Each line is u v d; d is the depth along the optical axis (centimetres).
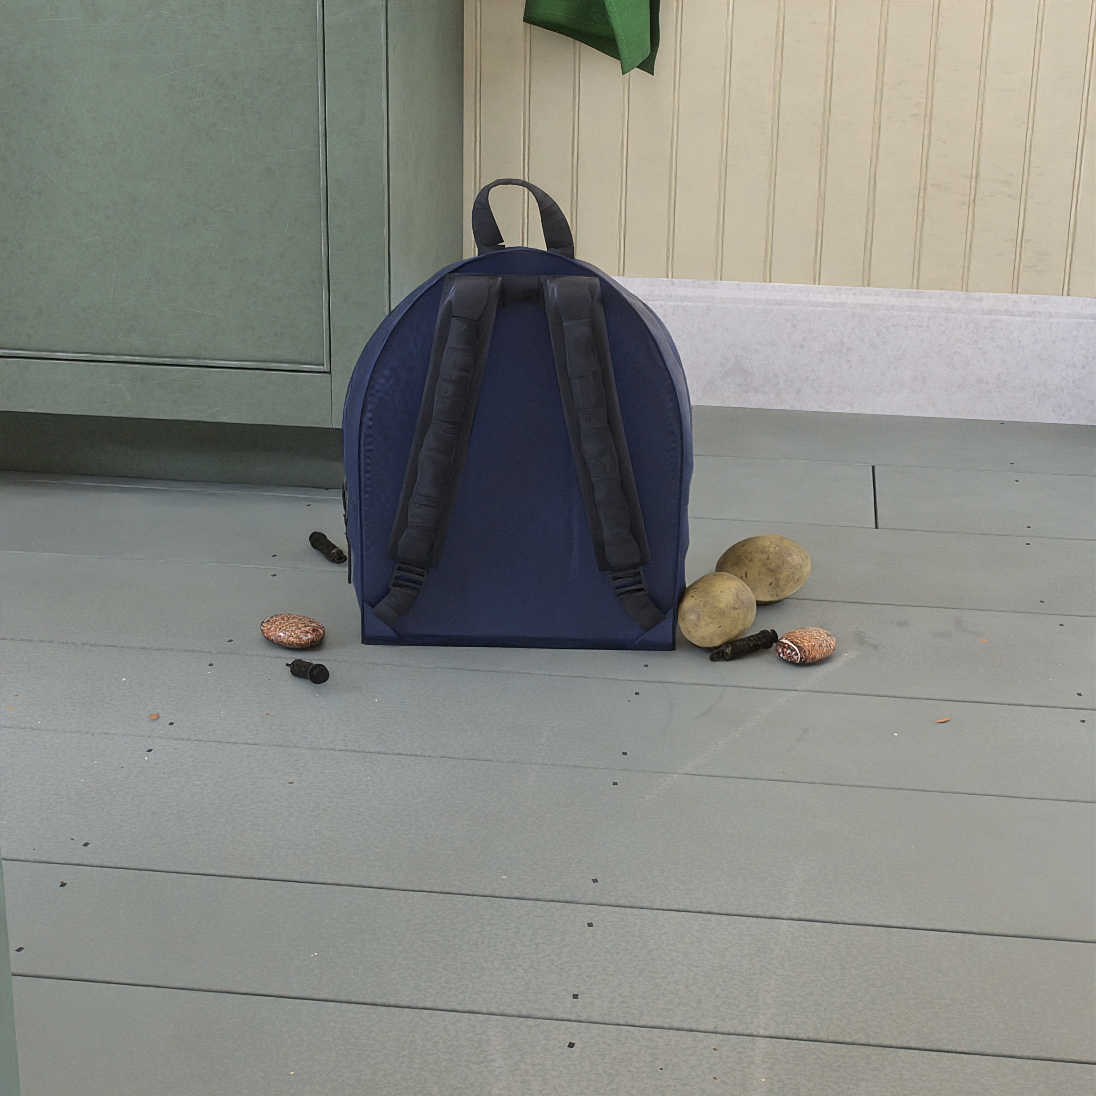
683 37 272.0
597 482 199.3
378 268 233.3
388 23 226.1
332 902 163.3
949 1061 144.9
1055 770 186.3
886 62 270.0
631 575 204.2
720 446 270.3
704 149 276.6
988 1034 148.0
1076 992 153.2
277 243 234.5
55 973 153.4
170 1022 147.8
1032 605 221.9
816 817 177.4
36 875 166.5
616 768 185.5
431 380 195.9
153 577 225.4
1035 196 273.5
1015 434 276.9
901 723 194.8
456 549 205.6
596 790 181.4
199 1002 150.2
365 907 162.7
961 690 201.7
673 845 172.6
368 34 224.6
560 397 200.2
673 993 152.2
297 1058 144.1
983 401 282.0
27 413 254.1
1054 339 278.0
